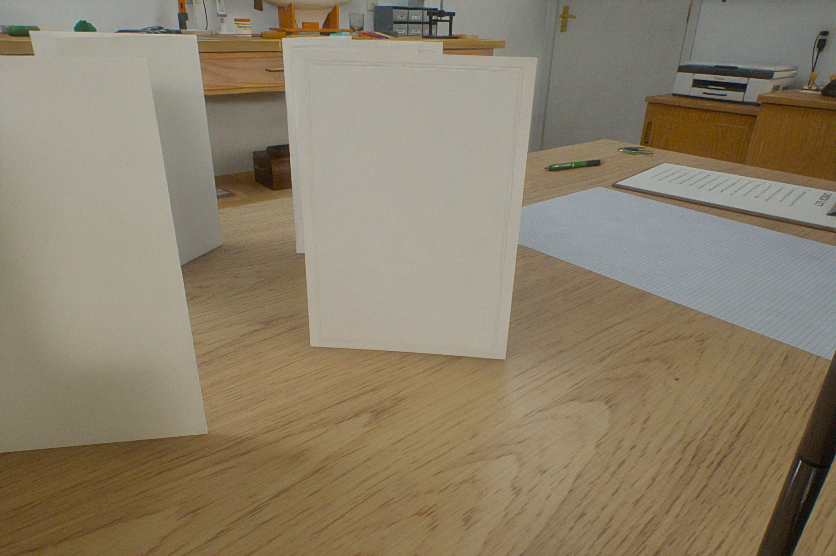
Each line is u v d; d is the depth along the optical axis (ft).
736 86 9.094
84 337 0.996
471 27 11.084
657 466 1.076
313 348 1.425
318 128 1.205
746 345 1.496
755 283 1.859
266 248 2.027
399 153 1.215
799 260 2.055
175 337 1.027
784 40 9.179
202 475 1.024
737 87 8.944
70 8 6.919
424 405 1.227
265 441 1.110
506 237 1.270
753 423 1.201
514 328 1.546
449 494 0.998
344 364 1.363
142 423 1.089
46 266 0.934
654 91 10.987
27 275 0.935
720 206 2.617
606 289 1.789
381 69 1.148
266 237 2.127
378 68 1.147
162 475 1.021
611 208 2.576
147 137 0.879
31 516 0.931
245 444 1.101
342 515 0.950
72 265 0.941
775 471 1.072
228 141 8.733
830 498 1.014
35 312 0.963
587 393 1.282
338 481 1.019
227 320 1.544
